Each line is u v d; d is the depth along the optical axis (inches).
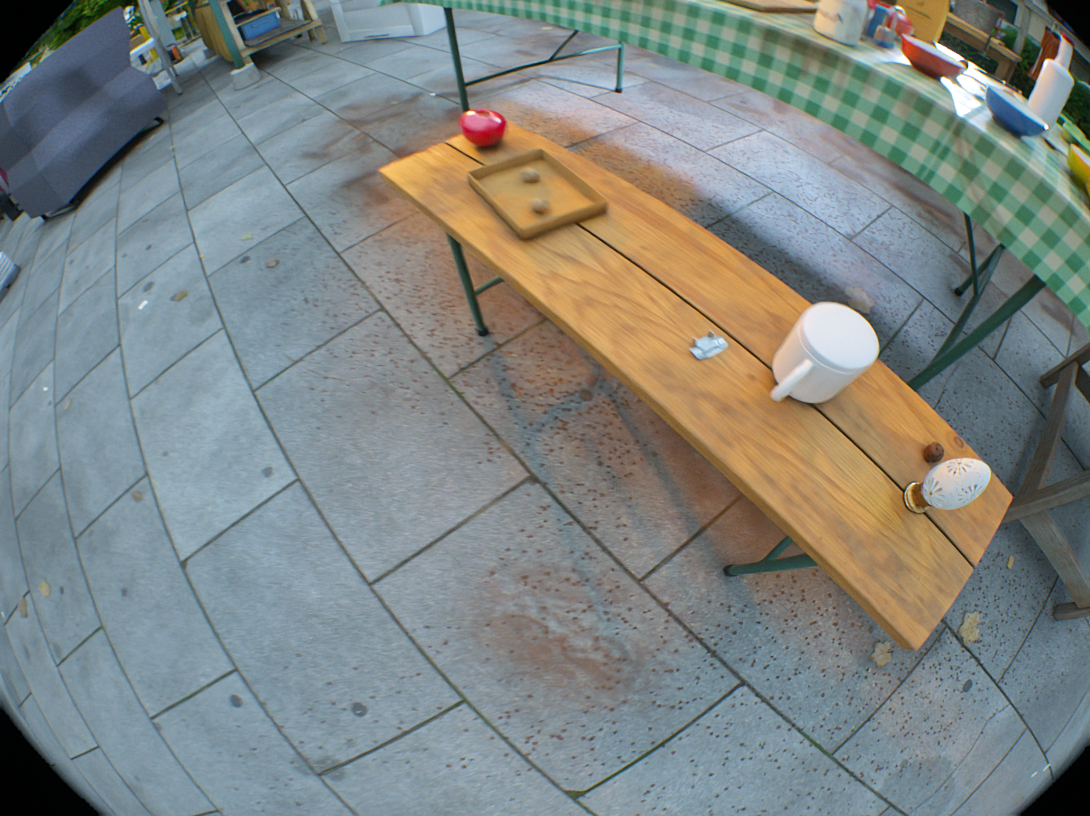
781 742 24.38
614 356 19.53
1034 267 15.12
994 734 20.20
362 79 74.14
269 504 34.15
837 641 27.92
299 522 33.48
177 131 75.62
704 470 35.02
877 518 15.79
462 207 24.43
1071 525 29.27
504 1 29.52
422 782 23.67
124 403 39.16
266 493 34.60
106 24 38.39
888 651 26.93
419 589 31.15
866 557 15.09
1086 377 31.06
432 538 33.00
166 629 28.13
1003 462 33.61
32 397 40.22
